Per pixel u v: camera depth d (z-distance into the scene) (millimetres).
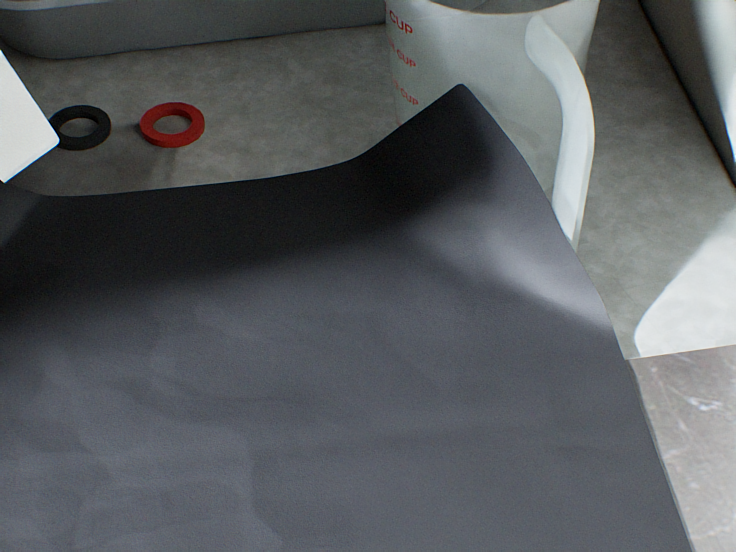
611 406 602
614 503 572
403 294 643
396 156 673
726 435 593
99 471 581
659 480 579
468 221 657
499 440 590
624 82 733
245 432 593
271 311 636
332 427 595
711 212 676
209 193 681
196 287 645
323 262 654
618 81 734
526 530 564
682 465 584
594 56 746
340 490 575
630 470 582
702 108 719
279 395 606
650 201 681
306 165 695
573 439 591
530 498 574
